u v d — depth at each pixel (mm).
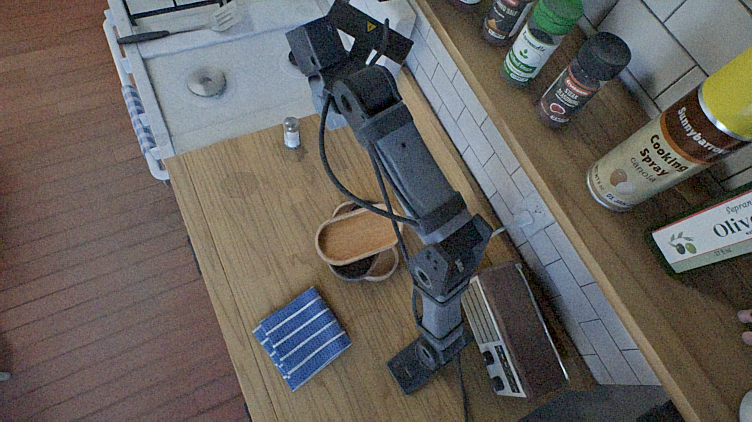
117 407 1502
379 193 993
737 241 357
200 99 1050
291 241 912
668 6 462
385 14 922
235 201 927
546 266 830
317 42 508
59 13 2119
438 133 982
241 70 1110
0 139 1816
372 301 889
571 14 409
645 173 393
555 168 465
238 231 901
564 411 967
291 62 1123
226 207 918
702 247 387
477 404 842
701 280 439
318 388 806
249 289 857
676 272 421
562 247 766
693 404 385
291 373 796
